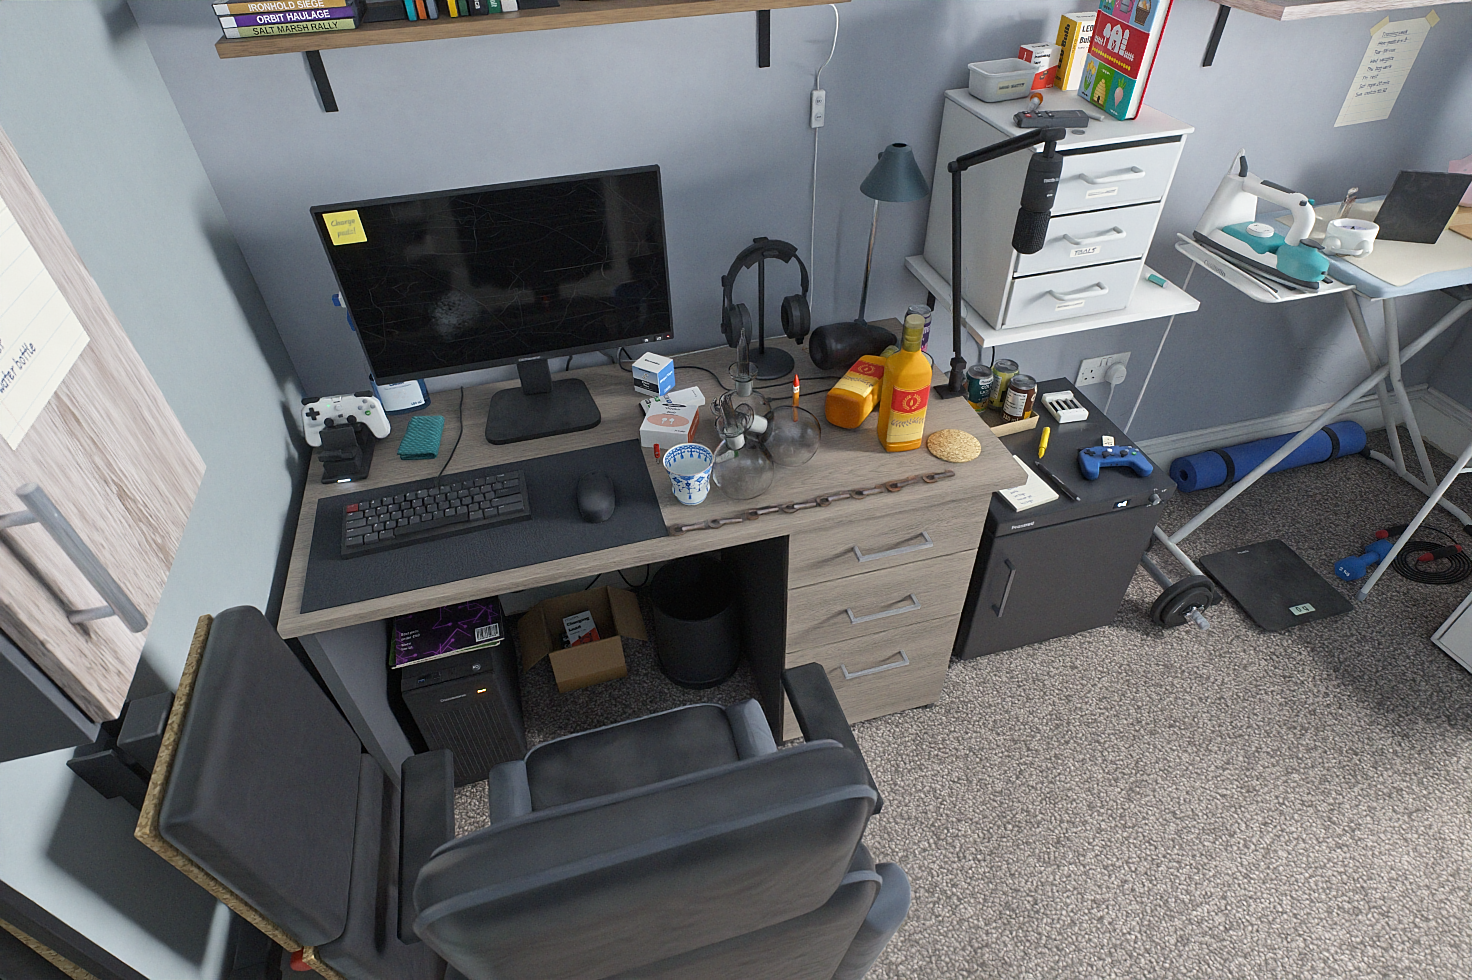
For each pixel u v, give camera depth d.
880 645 1.649
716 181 1.562
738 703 1.373
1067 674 1.972
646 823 0.419
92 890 0.741
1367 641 2.020
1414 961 1.485
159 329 1.073
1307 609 2.070
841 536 1.400
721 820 0.421
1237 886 1.592
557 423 1.537
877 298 1.833
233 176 1.346
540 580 1.268
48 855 0.696
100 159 1.008
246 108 1.289
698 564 1.961
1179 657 2.000
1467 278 1.573
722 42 1.406
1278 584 2.135
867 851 0.612
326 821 0.901
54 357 0.579
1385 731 1.834
